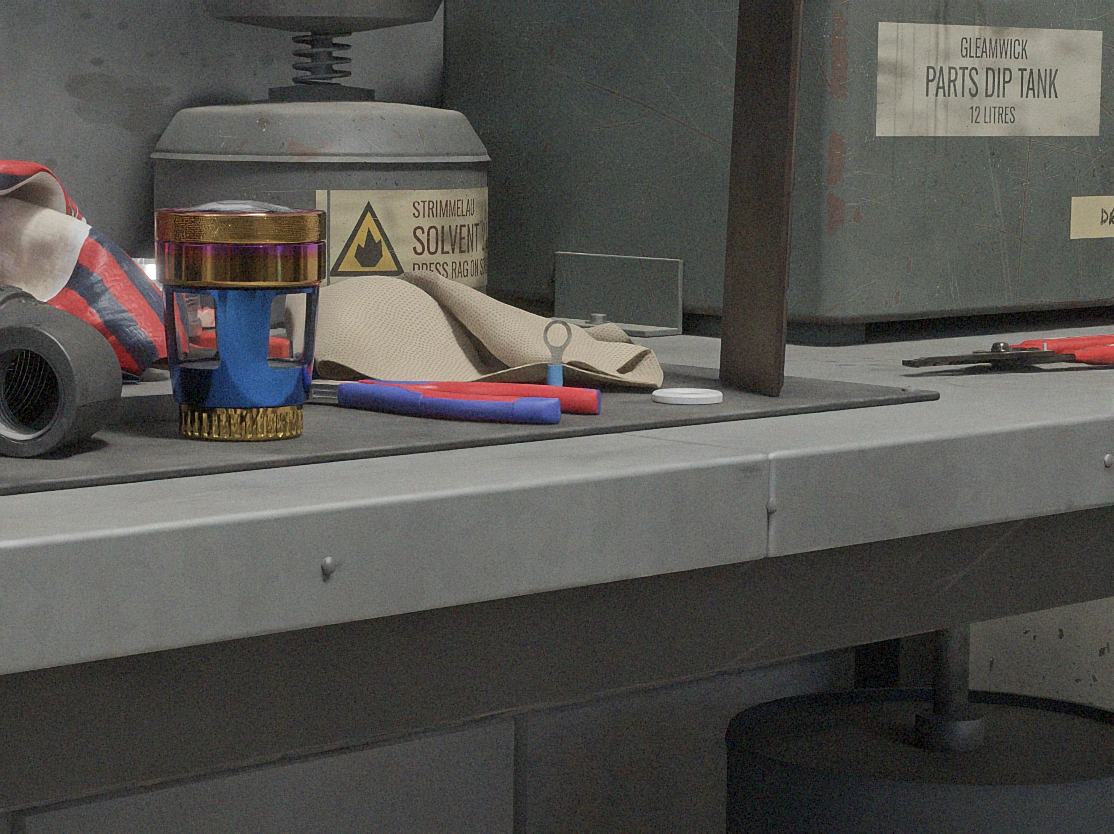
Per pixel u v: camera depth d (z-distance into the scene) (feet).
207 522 2.903
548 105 5.432
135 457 3.273
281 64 5.659
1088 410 4.011
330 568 3.011
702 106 5.144
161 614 2.871
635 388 4.117
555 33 5.405
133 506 2.976
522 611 3.378
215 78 5.550
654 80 5.226
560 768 6.543
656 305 5.243
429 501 3.107
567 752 6.554
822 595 3.754
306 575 2.997
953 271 5.170
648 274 5.253
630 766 6.704
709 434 3.673
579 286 5.386
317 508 3.002
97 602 2.816
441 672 3.297
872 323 5.545
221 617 2.924
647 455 3.450
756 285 4.087
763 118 4.069
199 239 3.379
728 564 3.622
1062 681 7.247
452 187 5.140
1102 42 5.420
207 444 3.403
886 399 4.042
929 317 5.157
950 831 5.485
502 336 4.164
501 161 5.538
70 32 5.312
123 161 5.419
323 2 5.070
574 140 5.388
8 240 3.951
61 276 3.911
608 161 5.326
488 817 6.404
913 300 5.099
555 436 3.597
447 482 3.188
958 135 5.143
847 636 3.797
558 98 5.411
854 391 4.109
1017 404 4.081
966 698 5.901
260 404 3.420
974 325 5.522
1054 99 5.330
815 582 3.742
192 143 5.101
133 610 2.847
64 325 3.321
